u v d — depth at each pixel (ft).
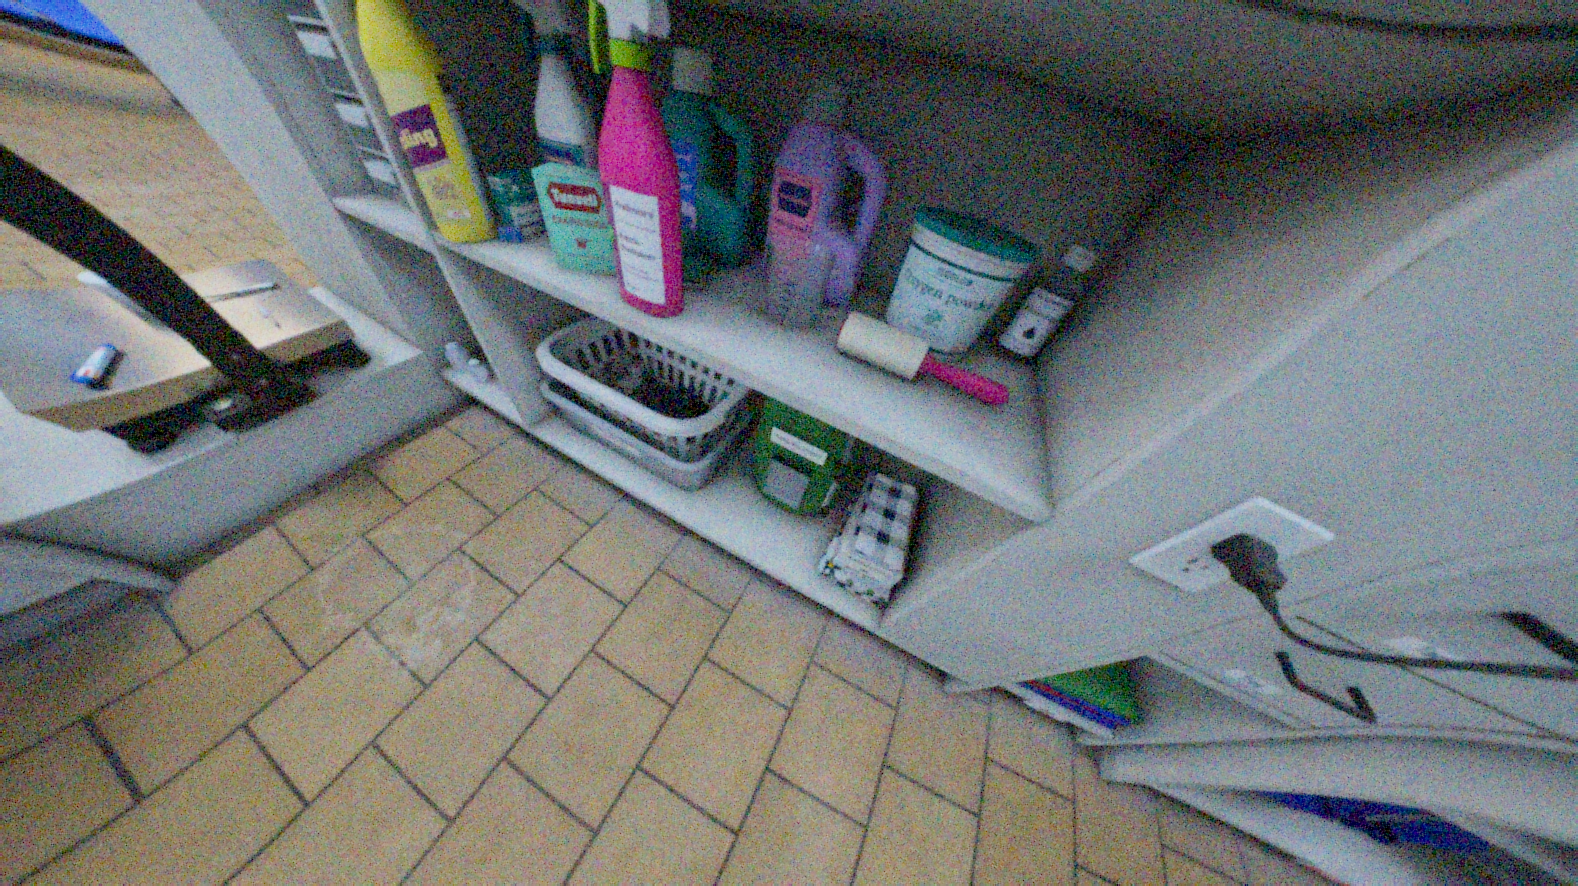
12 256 3.271
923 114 1.417
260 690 1.558
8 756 1.270
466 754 1.633
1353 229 0.511
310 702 1.589
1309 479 0.647
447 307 2.738
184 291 1.441
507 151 1.679
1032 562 1.177
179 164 5.889
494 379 2.936
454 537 2.363
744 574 2.626
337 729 1.552
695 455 2.522
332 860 1.259
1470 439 0.493
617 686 1.997
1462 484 0.528
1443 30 0.350
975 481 1.084
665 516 2.824
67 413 1.400
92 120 6.598
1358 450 0.577
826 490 2.316
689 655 2.189
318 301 2.278
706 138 1.460
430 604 2.054
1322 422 0.582
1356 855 1.684
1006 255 1.172
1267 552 0.726
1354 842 1.726
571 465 2.971
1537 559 0.544
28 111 6.146
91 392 1.448
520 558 2.371
